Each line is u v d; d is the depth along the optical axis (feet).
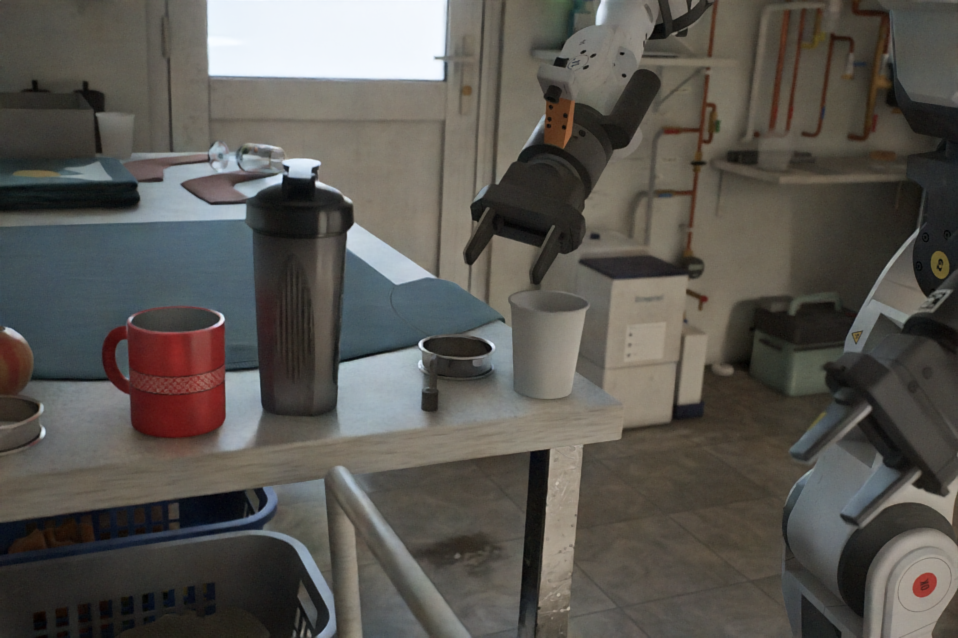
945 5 3.407
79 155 6.695
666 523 8.497
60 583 5.796
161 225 5.503
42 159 6.509
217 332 2.987
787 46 11.549
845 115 12.126
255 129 9.674
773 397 11.399
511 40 10.260
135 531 7.516
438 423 3.190
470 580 7.518
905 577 3.730
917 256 3.911
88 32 8.766
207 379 2.986
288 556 6.105
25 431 2.867
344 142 10.038
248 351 3.687
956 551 3.795
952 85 3.465
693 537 8.295
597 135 3.773
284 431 3.075
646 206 11.401
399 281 4.738
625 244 10.618
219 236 5.337
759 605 7.397
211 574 6.125
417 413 3.258
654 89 3.896
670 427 10.439
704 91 11.084
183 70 9.236
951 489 3.885
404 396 3.389
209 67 9.372
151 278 4.523
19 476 2.723
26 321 3.880
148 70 9.111
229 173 7.114
